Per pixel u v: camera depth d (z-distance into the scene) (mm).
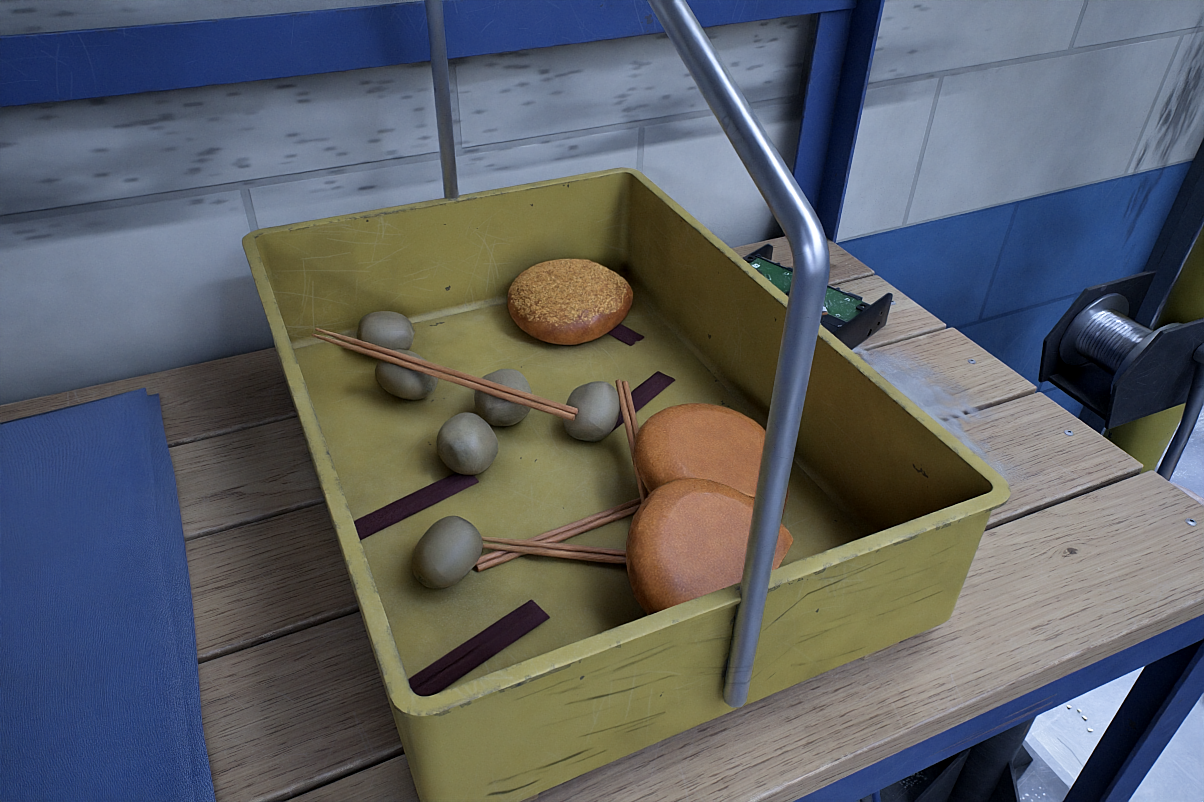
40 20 697
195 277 854
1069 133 1255
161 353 882
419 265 855
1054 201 1324
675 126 981
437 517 674
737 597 472
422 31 781
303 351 839
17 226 767
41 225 775
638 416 773
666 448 647
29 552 668
